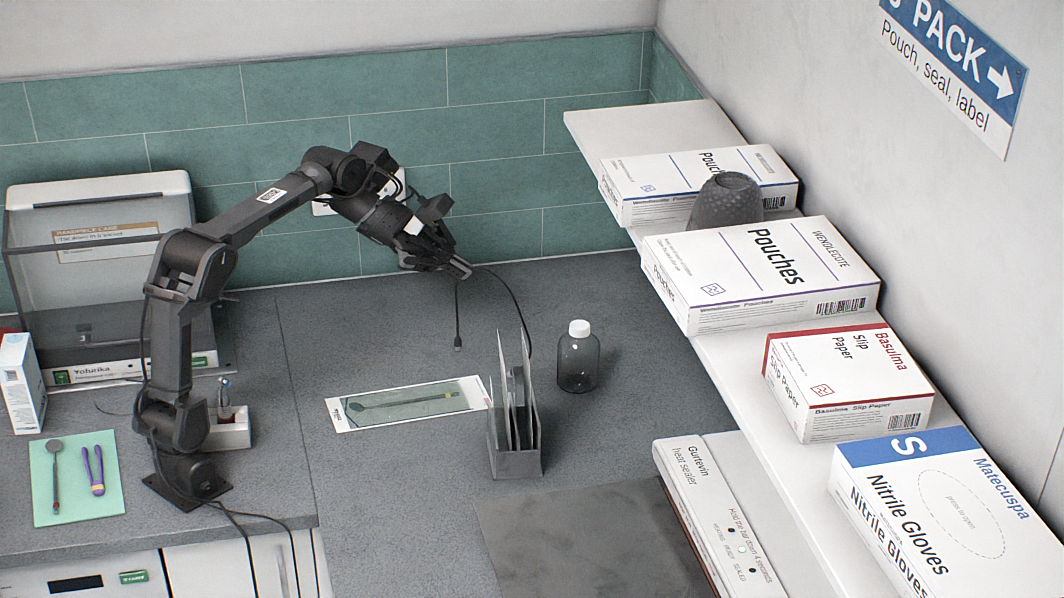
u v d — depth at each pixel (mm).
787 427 1578
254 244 2551
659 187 1894
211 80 2335
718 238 1796
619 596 1950
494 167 2548
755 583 1871
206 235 2013
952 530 1360
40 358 2333
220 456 2245
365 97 2409
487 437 2279
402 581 2035
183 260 1998
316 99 2394
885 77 1663
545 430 2300
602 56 2449
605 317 2547
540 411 2338
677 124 2131
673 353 2465
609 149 2070
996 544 1345
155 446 2086
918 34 1568
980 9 1443
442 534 2110
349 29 2333
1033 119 1381
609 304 2579
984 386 1549
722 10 2132
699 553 2014
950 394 1627
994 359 1520
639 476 2214
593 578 1976
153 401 2126
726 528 1952
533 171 2570
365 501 2165
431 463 2235
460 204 2584
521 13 2376
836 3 1758
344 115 2423
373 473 2216
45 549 2081
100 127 2349
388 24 2341
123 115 2343
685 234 1802
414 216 2233
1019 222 1432
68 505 2149
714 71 2204
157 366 2054
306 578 2257
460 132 2489
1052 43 1331
